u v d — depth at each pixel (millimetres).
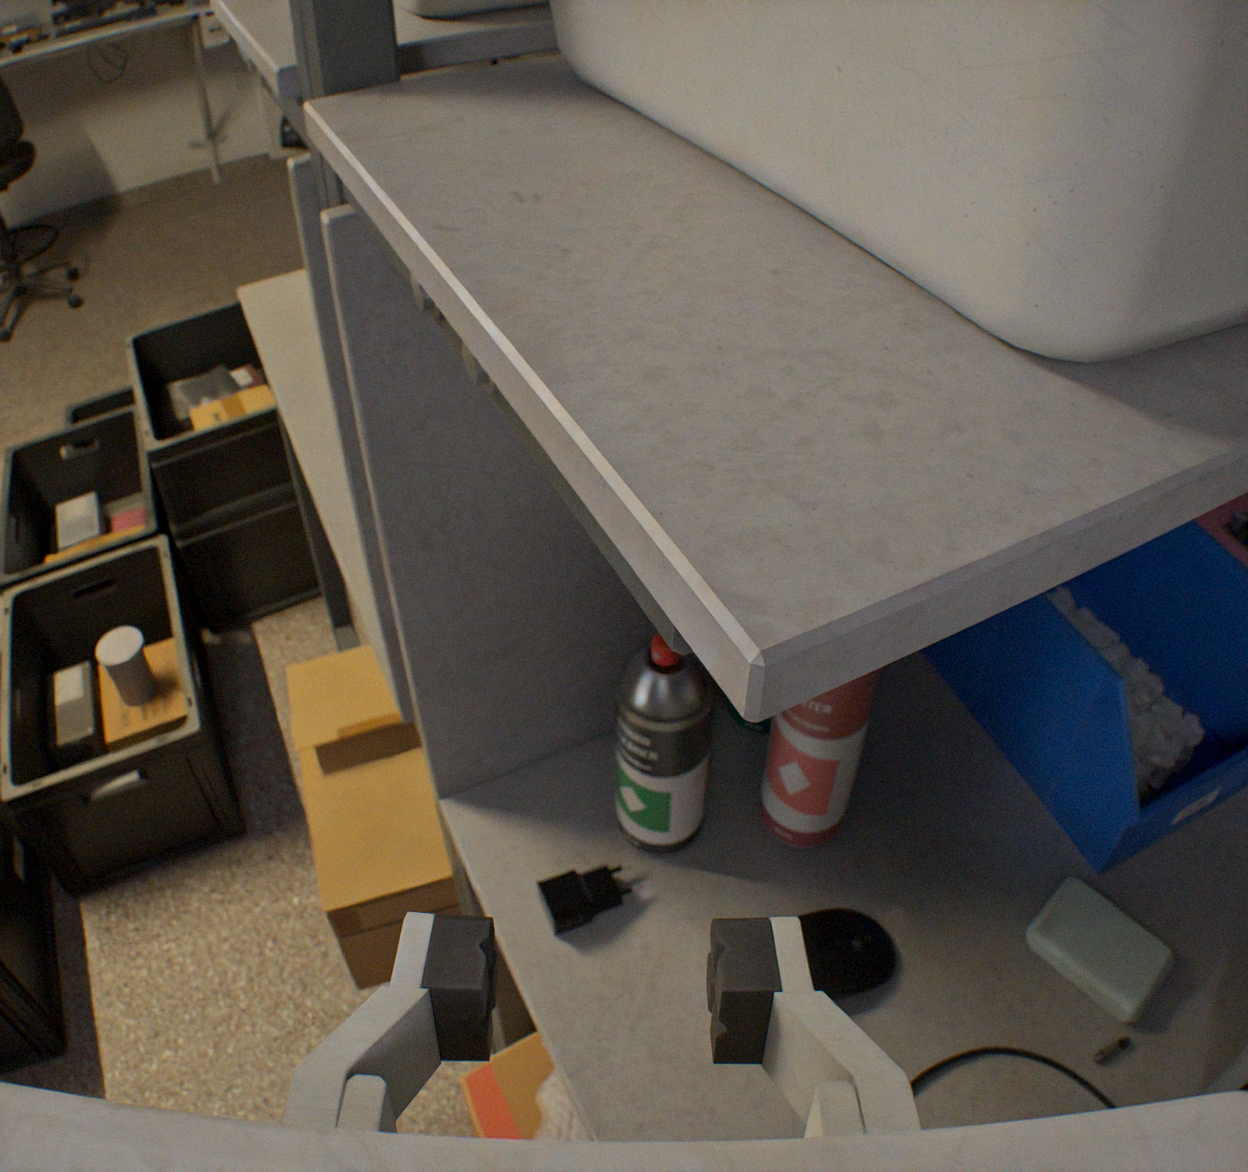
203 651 2242
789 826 704
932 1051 602
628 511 203
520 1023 1098
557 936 672
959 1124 566
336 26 419
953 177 226
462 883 923
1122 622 862
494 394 321
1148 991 599
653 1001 636
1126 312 217
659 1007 633
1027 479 206
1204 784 665
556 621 702
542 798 757
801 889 695
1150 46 167
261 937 1740
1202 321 239
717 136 325
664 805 672
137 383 2150
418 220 312
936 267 248
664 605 200
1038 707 720
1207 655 769
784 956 150
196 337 2420
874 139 248
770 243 294
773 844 723
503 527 628
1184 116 178
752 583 183
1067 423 223
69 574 1993
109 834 1742
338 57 429
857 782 762
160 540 2064
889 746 787
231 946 1724
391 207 324
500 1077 959
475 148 365
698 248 291
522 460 604
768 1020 147
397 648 783
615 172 340
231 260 3915
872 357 243
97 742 1919
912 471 208
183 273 3852
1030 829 724
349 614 1727
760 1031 148
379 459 555
